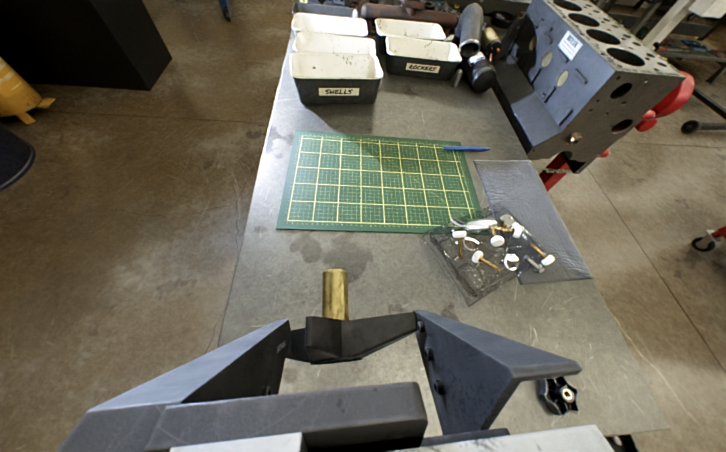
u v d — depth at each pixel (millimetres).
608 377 421
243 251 465
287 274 452
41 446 891
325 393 52
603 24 707
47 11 1499
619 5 4515
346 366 388
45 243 1254
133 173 1526
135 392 60
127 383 1007
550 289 494
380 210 545
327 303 153
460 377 90
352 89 687
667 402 1191
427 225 538
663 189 1998
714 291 1548
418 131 703
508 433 67
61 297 1139
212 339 1119
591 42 626
